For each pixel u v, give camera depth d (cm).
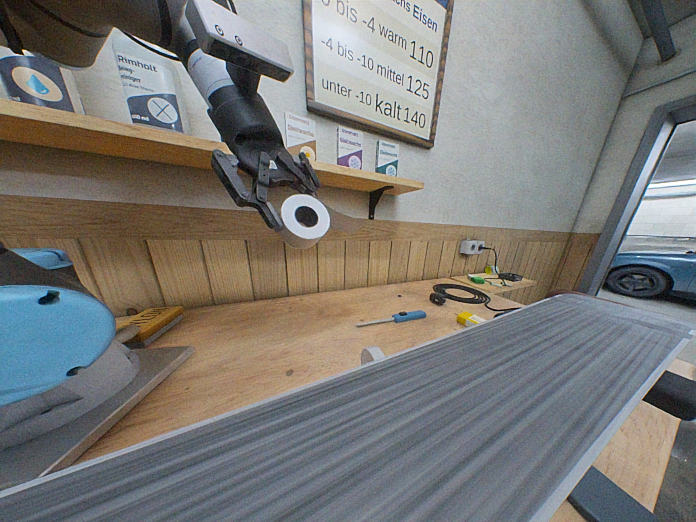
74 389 20.0
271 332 39.9
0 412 16.9
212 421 8.0
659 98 108.4
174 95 31.9
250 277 53.8
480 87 69.7
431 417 8.6
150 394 24.8
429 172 70.6
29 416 18.2
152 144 29.6
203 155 33.6
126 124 26.6
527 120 86.5
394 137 59.9
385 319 45.5
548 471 6.8
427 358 12.4
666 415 25.2
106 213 38.2
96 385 21.4
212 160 18.8
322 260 61.8
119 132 26.6
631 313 21.8
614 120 123.6
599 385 10.8
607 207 128.7
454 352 13.2
